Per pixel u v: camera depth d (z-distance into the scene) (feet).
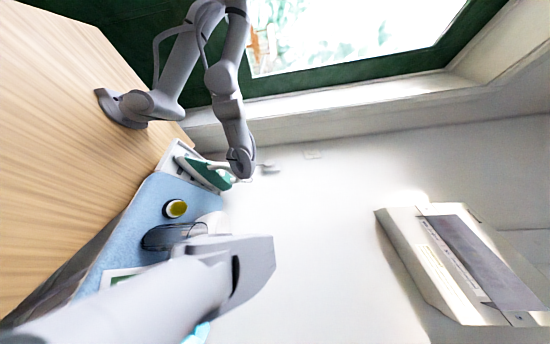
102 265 0.626
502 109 2.073
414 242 1.196
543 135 1.955
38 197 0.675
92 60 0.981
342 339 1.089
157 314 0.225
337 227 1.597
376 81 2.052
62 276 1.700
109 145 0.996
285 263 1.453
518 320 0.872
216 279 0.378
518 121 2.173
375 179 1.906
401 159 2.047
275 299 1.290
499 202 1.519
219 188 1.781
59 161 0.758
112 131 1.029
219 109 1.005
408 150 2.130
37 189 0.676
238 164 1.255
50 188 0.714
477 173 1.754
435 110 2.020
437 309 1.114
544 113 2.197
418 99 1.777
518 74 1.515
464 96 1.756
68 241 0.742
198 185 1.541
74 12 1.330
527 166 1.718
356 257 1.399
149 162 1.278
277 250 1.539
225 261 0.449
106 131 0.992
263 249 0.573
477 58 1.692
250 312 1.260
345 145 2.388
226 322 1.242
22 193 0.636
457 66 1.879
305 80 2.068
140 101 0.927
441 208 1.330
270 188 2.061
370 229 1.536
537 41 1.309
